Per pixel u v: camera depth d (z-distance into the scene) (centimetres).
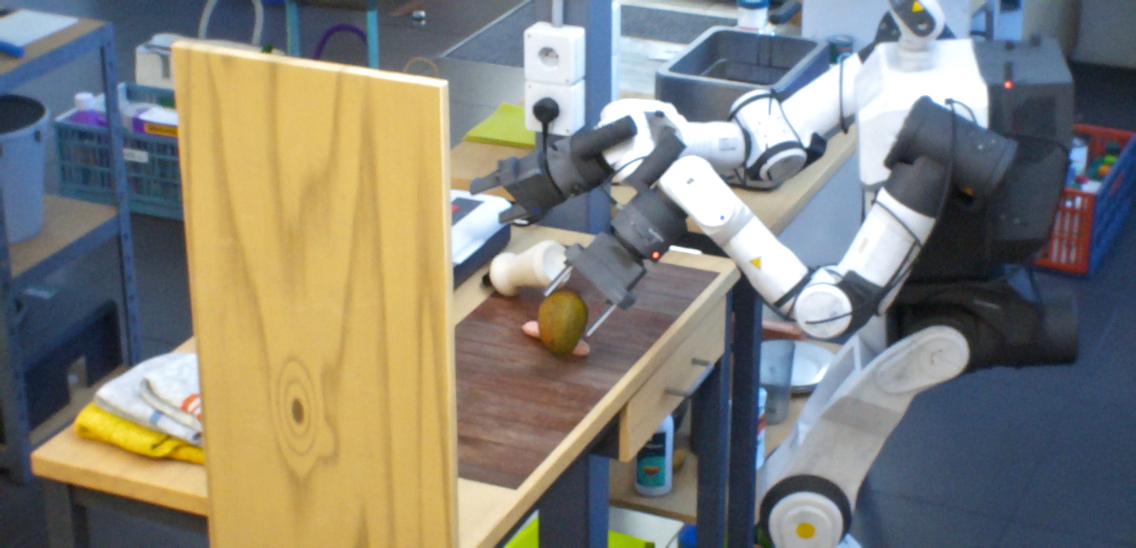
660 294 342.1
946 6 563.9
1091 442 485.5
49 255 464.0
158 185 601.0
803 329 306.0
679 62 386.8
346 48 737.3
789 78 377.0
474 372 317.8
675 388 336.2
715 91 375.7
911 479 470.7
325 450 272.1
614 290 310.4
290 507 278.0
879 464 476.8
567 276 333.3
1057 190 314.0
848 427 337.4
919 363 327.8
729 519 394.8
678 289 343.8
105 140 609.5
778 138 340.4
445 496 267.0
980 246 317.8
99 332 494.3
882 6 571.1
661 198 308.9
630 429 320.7
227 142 260.6
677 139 309.4
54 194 619.8
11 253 464.9
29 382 472.0
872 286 302.9
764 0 436.9
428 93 246.4
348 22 763.3
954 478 471.1
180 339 534.3
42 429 476.7
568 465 304.1
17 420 462.5
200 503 286.8
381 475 269.9
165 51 649.9
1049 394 506.5
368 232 257.0
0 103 478.7
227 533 284.2
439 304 256.6
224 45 642.0
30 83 706.0
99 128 601.0
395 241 255.9
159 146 597.0
